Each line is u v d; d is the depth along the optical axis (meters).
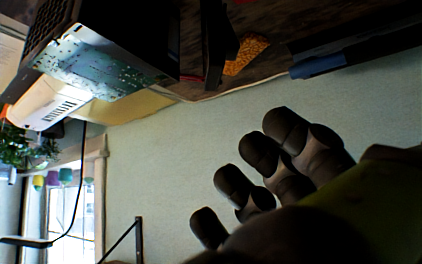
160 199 0.676
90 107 0.671
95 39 0.203
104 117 0.755
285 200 0.091
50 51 0.227
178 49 0.304
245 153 0.103
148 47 0.253
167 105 0.702
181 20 0.346
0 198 1.302
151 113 0.755
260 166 0.100
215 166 0.593
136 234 0.697
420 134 0.362
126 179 0.782
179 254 0.601
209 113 0.635
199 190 0.605
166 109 0.734
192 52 0.427
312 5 0.321
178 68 0.296
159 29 0.275
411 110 0.376
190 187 0.623
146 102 0.666
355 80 0.443
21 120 0.539
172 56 0.290
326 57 0.335
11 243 0.798
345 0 0.309
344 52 0.317
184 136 0.670
